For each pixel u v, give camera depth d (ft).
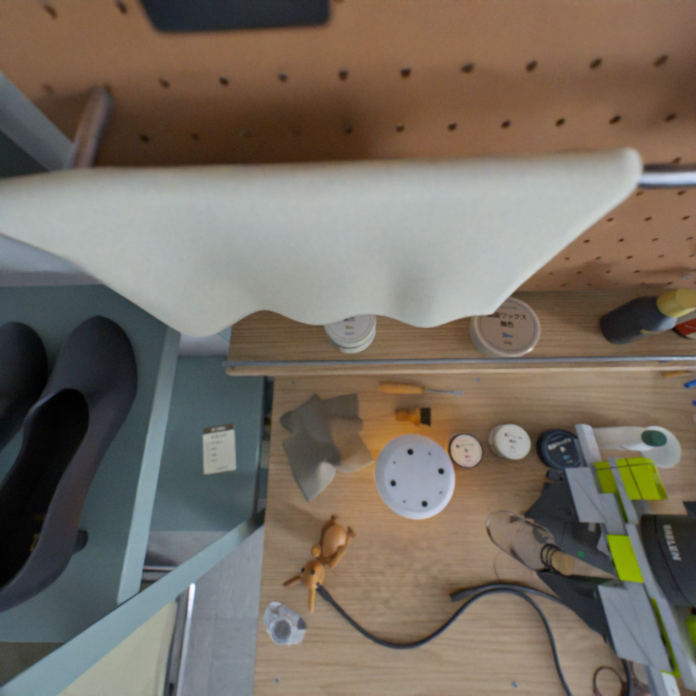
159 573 4.318
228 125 0.622
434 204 0.487
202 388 2.299
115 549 0.987
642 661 0.738
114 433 1.042
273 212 0.496
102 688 2.690
